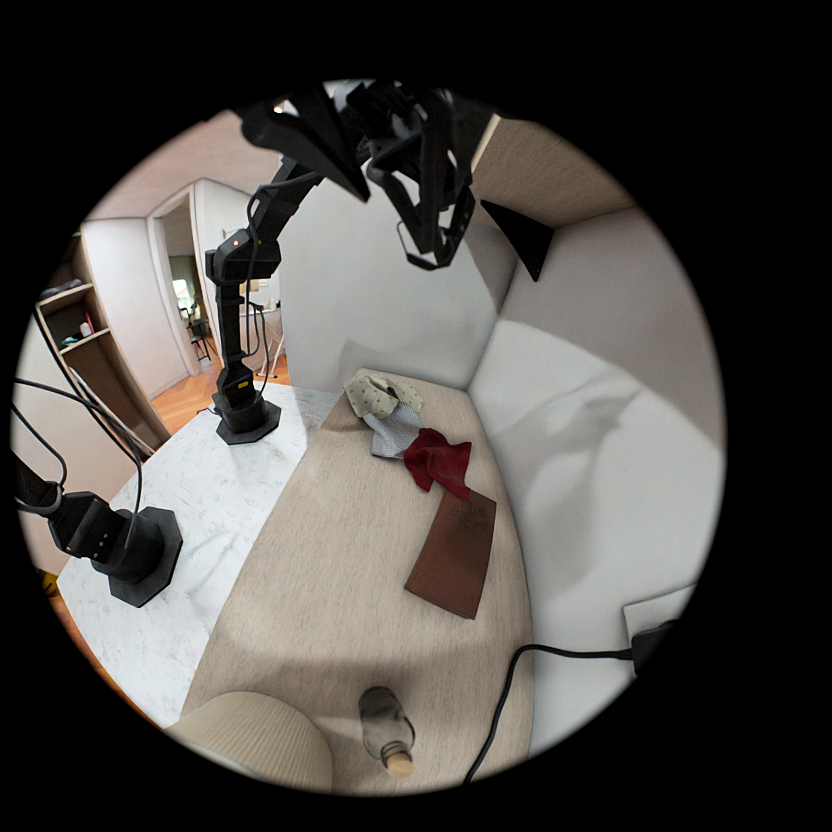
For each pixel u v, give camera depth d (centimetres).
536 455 23.9
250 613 13.3
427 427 40.5
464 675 10.1
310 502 24.7
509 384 34.7
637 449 8.3
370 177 5.8
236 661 9.2
